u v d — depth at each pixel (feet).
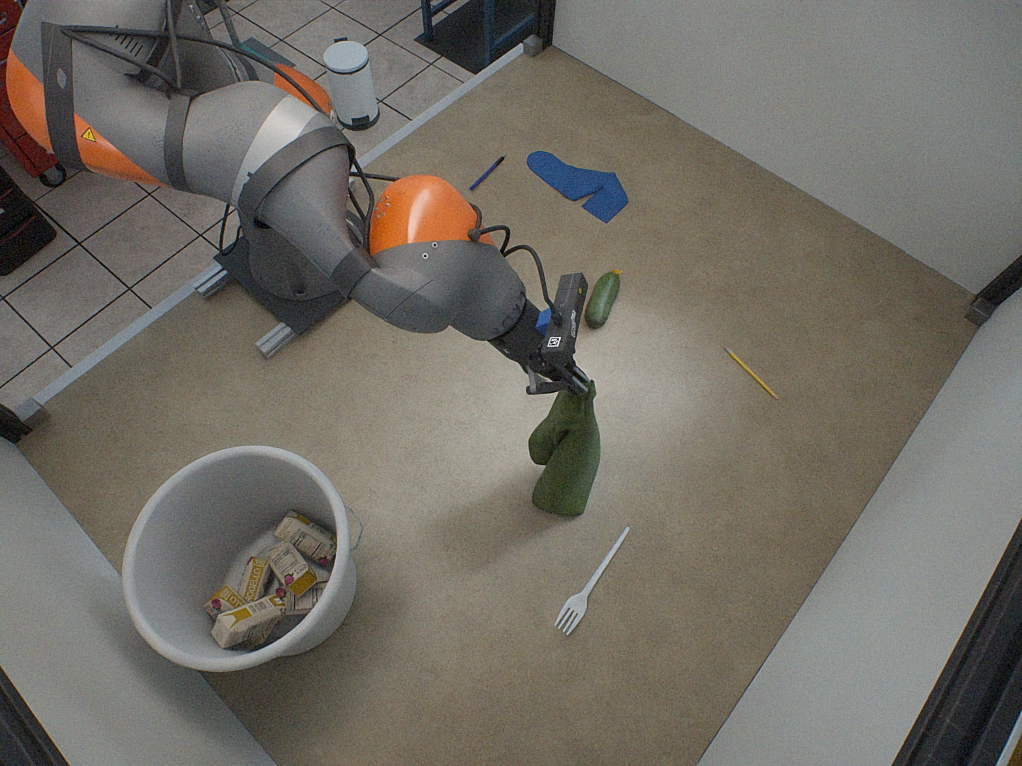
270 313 4.443
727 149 5.226
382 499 3.856
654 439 4.057
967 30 3.579
